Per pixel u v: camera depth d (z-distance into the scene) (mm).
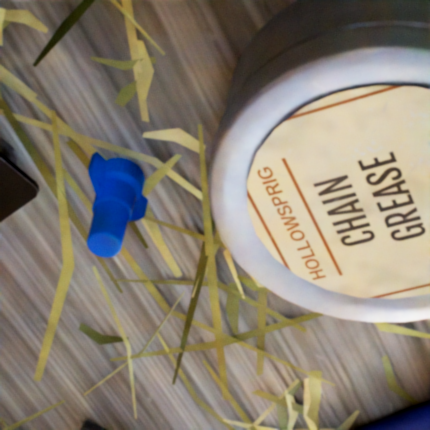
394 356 391
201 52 314
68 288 382
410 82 268
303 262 310
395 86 268
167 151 339
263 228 303
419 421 399
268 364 399
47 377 415
